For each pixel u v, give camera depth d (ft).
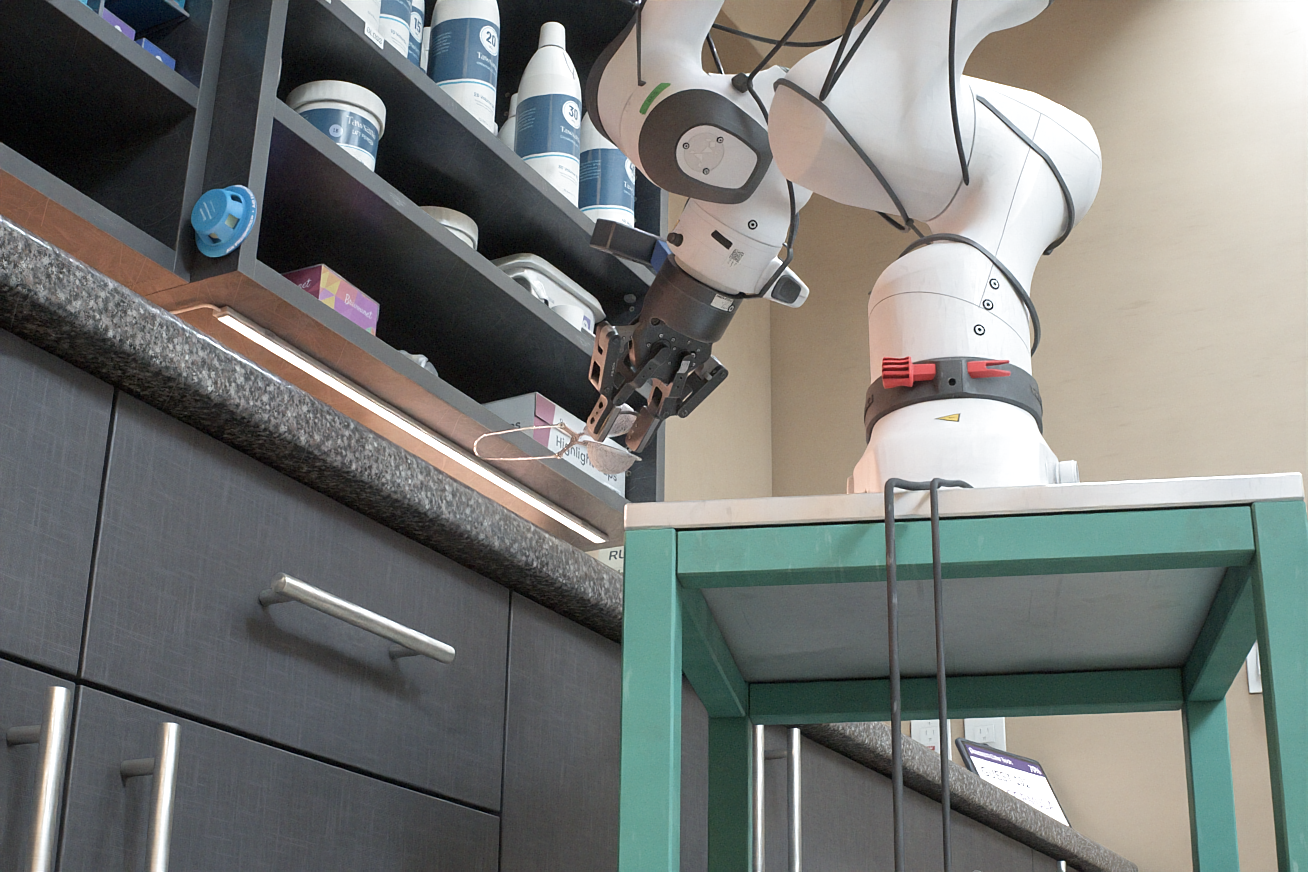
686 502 3.310
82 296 2.902
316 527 3.534
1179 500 3.156
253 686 3.281
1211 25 10.393
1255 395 9.511
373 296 6.352
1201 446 9.562
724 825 4.220
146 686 3.027
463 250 6.092
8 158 4.457
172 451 3.188
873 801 6.014
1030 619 3.834
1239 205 9.926
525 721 4.116
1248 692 8.993
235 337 5.370
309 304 5.232
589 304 7.259
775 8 10.579
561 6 7.772
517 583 4.168
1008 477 3.434
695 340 5.060
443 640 3.871
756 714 4.313
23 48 4.877
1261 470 9.356
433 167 6.500
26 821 2.729
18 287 2.778
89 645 2.922
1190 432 9.619
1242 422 9.496
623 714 3.179
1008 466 3.447
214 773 3.144
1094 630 3.911
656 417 5.163
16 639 2.778
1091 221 10.339
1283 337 9.543
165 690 3.068
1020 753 9.464
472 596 4.004
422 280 6.232
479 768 3.912
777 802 5.306
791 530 3.261
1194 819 4.046
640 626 3.235
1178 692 4.162
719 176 4.650
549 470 6.383
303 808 3.350
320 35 5.718
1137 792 9.092
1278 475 3.142
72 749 2.851
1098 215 10.331
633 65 4.790
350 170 5.556
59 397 2.952
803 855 5.415
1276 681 3.008
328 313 5.310
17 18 4.741
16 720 2.749
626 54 4.847
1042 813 7.517
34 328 2.899
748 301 10.903
